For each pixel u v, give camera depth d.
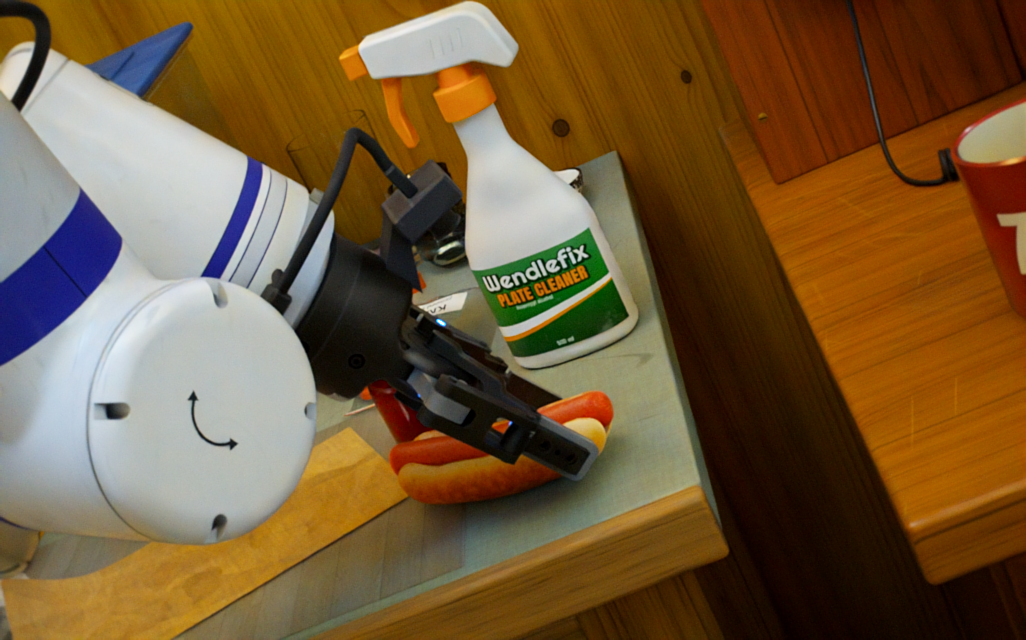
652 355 1.021
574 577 0.863
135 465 0.620
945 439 0.817
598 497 0.891
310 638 0.888
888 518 1.551
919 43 1.177
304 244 0.801
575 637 0.912
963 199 1.056
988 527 0.765
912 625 1.591
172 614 0.980
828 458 1.529
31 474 0.658
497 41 0.999
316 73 1.400
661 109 1.413
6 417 0.648
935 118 1.197
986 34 1.175
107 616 1.016
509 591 0.866
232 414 0.649
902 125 1.198
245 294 0.658
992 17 1.171
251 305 0.657
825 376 1.500
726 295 1.472
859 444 1.524
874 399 0.881
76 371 0.629
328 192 0.803
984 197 0.852
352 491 1.026
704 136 1.422
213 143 0.830
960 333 0.904
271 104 1.409
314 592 0.931
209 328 0.643
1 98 0.632
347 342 0.845
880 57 1.181
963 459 0.794
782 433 1.519
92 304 0.638
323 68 1.399
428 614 0.870
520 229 1.034
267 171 0.842
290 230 0.823
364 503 1.003
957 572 0.773
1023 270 0.859
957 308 0.931
